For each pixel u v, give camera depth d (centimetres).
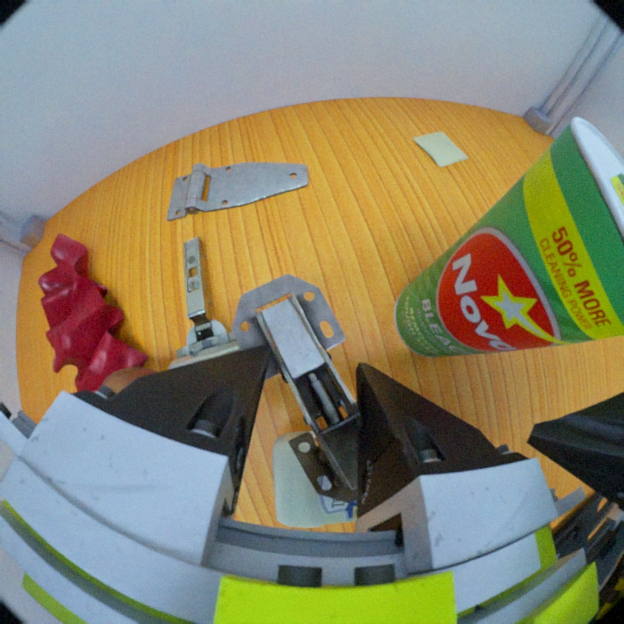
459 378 18.4
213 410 5.6
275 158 23.0
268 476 17.6
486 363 18.4
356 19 13.0
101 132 17.7
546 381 17.6
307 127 23.9
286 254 20.9
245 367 7.8
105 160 22.0
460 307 9.8
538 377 17.8
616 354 16.9
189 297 18.4
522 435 16.8
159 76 14.9
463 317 9.9
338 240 20.9
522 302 6.1
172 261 21.3
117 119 17.4
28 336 20.9
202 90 19.1
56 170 18.1
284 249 21.0
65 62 6.2
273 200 22.0
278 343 9.9
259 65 18.0
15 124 7.4
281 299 20.2
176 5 7.3
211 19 10.5
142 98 16.6
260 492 17.3
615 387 16.0
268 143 23.5
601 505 11.4
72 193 23.5
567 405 16.8
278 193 21.8
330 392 9.0
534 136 24.2
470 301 8.9
